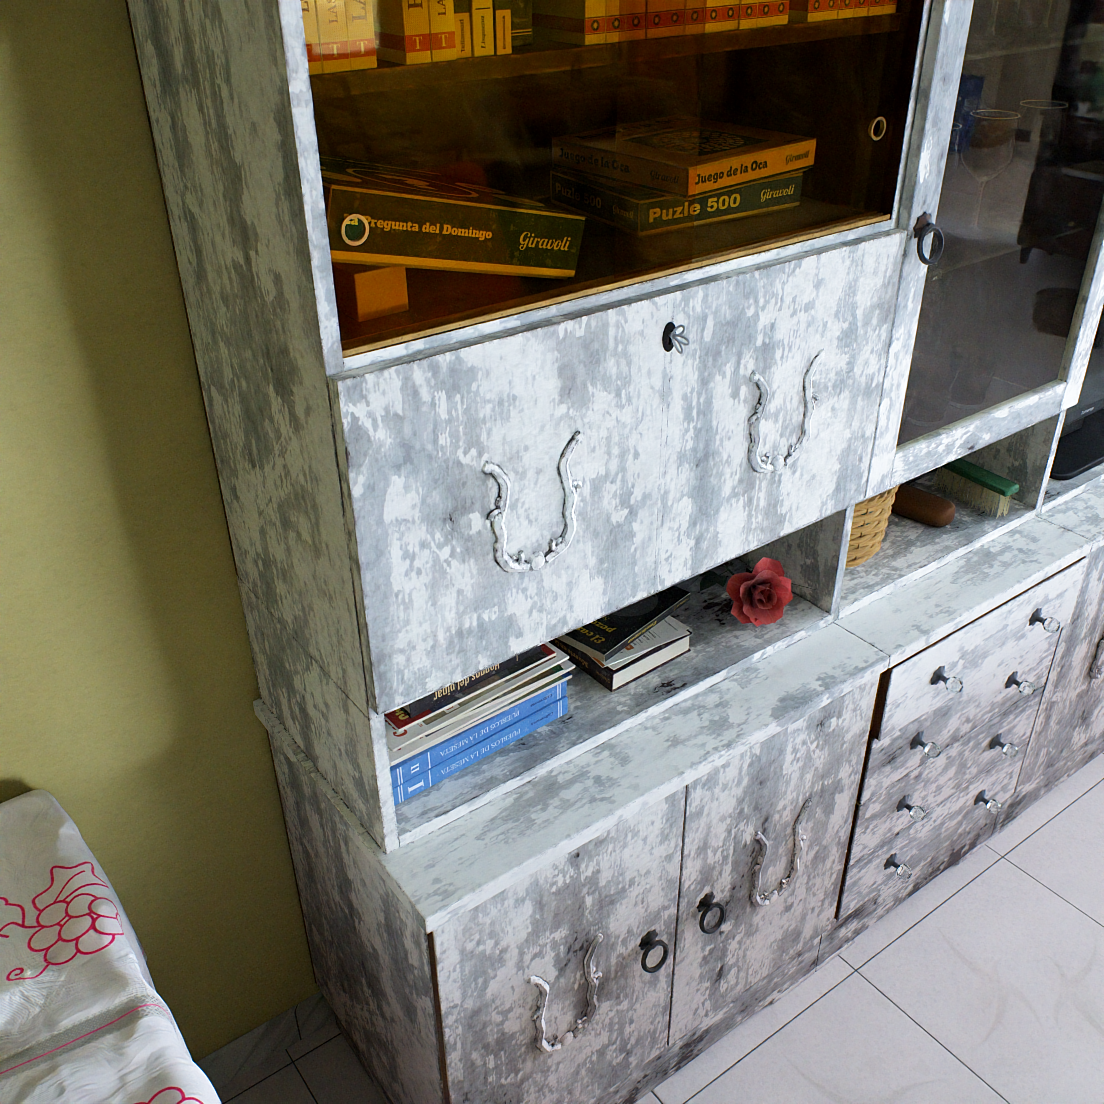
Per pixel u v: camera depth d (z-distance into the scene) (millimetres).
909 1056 1827
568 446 1118
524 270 1078
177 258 1167
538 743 1382
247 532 1285
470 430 1035
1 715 1293
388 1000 1456
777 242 1215
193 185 1053
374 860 1252
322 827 1445
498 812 1304
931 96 1232
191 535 1343
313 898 1624
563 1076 1522
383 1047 1566
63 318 1146
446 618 1120
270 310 994
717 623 1602
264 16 811
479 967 1286
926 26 1207
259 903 1681
